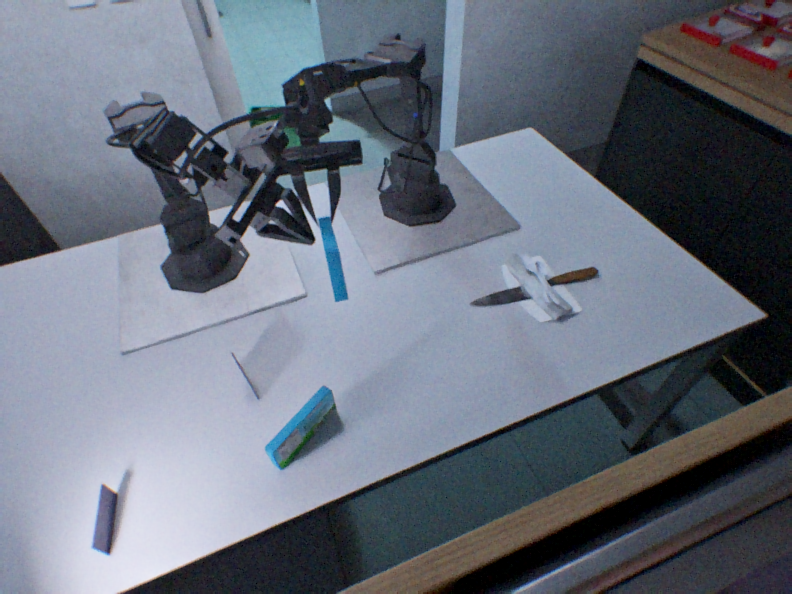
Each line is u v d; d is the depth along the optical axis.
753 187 1.353
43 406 0.919
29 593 0.706
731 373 1.608
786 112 1.214
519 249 1.162
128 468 0.828
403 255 1.149
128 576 0.715
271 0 4.771
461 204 1.275
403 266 1.139
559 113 2.300
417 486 1.468
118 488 0.805
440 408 0.881
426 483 1.473
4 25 1.318
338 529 1.394
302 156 0.705
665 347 0.952
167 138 0.539
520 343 0.973
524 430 1.578
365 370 0.944
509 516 0.565
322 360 0.964
